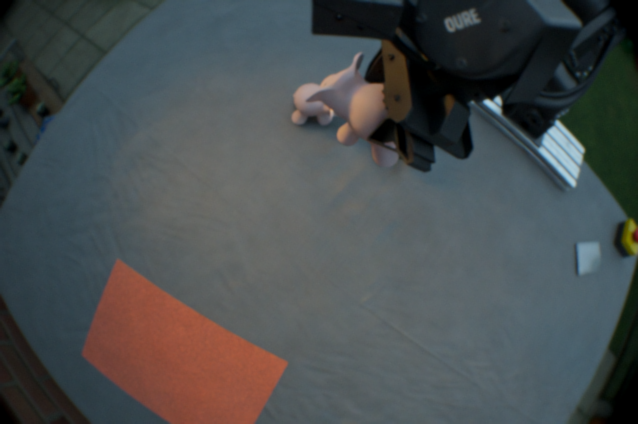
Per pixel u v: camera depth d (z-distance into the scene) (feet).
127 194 1.885
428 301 1.752
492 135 1.968
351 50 2.096
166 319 1.721
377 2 0.456
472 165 1.921
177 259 1.803
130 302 1.737
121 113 2.010
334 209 1.862
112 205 1.870
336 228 1.840
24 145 3.636
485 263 1.792
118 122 1.995
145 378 1.638
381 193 1.881
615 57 6.028
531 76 0.483
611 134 5.347
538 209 1.861
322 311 1.746
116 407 1.588
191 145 1.948
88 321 1.709
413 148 0.771
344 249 1.816
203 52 2.104
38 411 1.341
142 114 2.003
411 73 0.753
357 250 1.815
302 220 1.850
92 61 5.671
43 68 5.748
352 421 1.606
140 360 1.662
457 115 0.722
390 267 1.794
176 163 1.924
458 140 0.842
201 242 1.824
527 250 1.805
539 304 1.728
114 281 1.762
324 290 1.770
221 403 1.620
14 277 1.751
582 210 1.860
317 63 2.069
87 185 1.900
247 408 1.616
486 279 1.772
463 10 0.432
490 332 1.703
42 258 1.789
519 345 1.676
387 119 0.830
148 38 2.158
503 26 0.388
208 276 1.784
